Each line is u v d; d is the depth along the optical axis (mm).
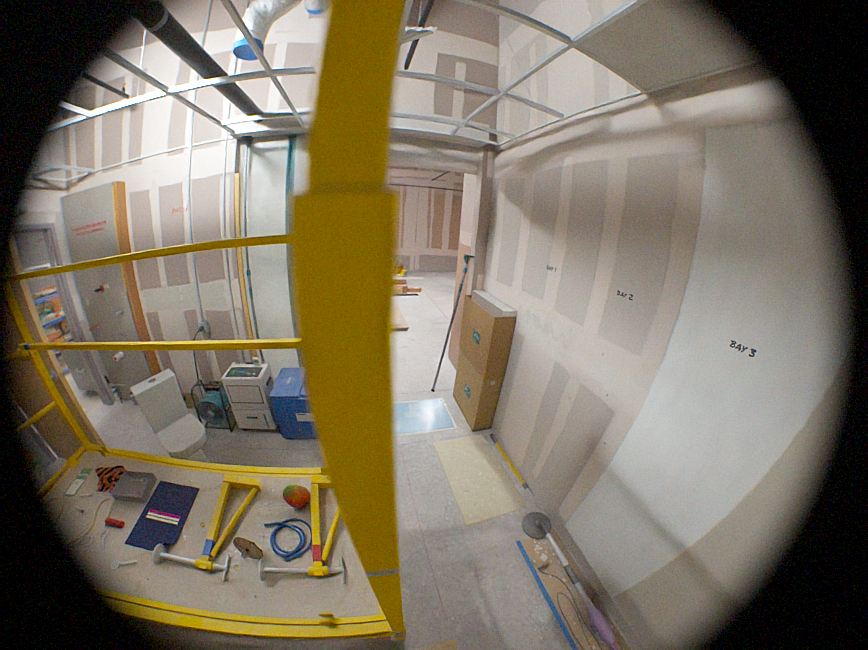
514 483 1814
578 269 1345
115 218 1269
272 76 812
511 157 1868
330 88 64
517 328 2014
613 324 1121
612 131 921
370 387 106
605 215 1100
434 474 1904
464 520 1511
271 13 761
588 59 880
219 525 644
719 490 492
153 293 1738
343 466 120
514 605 919
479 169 2208
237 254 1913
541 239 1653
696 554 484
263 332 2286
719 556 400
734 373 525
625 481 945
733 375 528
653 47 408
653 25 327
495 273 2326
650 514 756
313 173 75
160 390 1319
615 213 1035
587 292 1290
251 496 807
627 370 1030
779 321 376
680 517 611
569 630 720
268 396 2001
